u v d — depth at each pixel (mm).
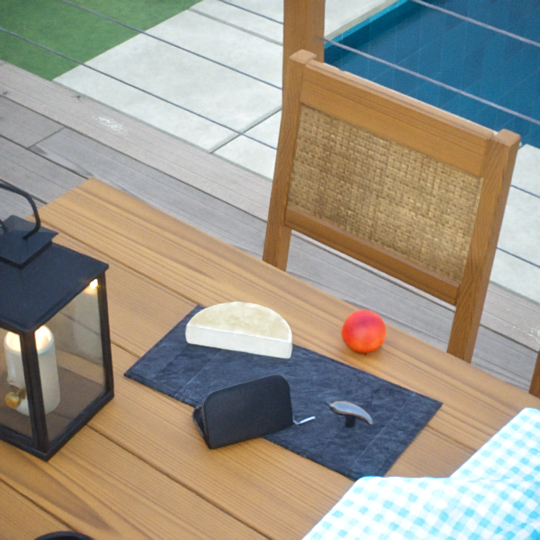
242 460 1667
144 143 3638
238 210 3399
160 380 1773
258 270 1964
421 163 2127
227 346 1817
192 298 1913
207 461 1665
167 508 1603
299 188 2297
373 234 2232
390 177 2173
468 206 2099
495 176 2045
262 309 1845
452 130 2063
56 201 2096
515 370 2940
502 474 1648
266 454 1675
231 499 1616
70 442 1687
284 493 1624
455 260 2147
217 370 1789
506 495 1594
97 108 3778
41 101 3808
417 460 1669
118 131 3684
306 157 2266
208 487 1631
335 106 2185
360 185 2216
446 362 1812
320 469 1656
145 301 1907
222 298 1914
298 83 2219
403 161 2147
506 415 1733
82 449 1678
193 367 1793
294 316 1884
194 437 1697
